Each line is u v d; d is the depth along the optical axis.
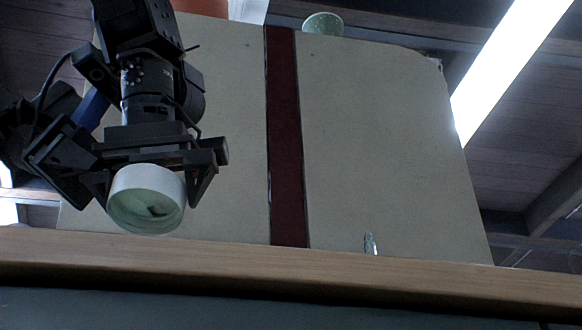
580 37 3.170
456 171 1.446
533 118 3.905
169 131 0.684
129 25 0.741
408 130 1.489
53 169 0.732
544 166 4.296
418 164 1.433
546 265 5.392
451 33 3.063
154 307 0.436
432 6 3.072
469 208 1.390
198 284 0.447
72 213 1.170
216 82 1.442
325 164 1.372
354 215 1.309
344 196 1.332
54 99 0.847
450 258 1.300
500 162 4.244
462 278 0.482
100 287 0.443
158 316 0.433
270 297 0.467
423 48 3.415
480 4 3.163
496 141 4.067
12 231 0.425
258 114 1.413
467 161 4.222
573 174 4.247
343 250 1.253
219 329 0.437
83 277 0.431
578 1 3.227
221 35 1.535
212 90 1.424
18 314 0.415
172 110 0.718
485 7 3.157
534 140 4.074
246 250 0.454
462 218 1.369
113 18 0.741
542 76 3.625
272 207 1.274
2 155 0.828
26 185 3.962
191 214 1.223
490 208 4.683
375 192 1.358
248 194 1.280
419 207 1.360
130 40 0.748
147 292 0.441
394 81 1.578
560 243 4.682
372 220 1.312
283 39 1.577
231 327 0.440
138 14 0.733
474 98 3.015
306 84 1.503
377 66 1.597
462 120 3.058
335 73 1.548
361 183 1.363
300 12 2.924
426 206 1.366
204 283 0.446
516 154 4.182
